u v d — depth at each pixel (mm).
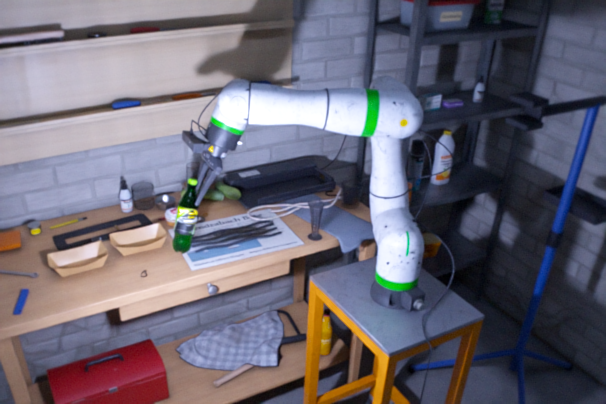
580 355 2684
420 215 3049
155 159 2184
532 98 1617
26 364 2265
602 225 2416
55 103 1891
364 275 1931
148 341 2288
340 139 2551
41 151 1946
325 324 2404
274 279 2777
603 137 2316
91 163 2071
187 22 1966
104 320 2431
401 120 1462
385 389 1686
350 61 2376
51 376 2112
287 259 1929
